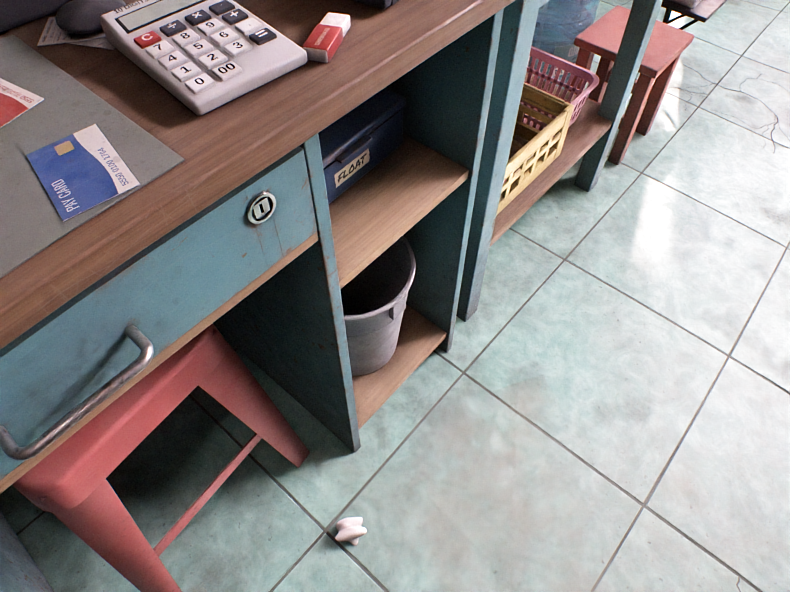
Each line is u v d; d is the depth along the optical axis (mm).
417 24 508
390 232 707
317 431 1073
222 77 431
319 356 821
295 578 921
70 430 442
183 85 428
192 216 399
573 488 1006
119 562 709
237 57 451
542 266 1314
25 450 367
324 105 443
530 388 1125
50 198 372
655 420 1083
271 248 511
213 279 473
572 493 1001
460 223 864
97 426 606
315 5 530
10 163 396
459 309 1201
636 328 1210
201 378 690
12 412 382
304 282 675
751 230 1381
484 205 937
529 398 1112
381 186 758
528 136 1231
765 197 1452
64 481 575
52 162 394
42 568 926
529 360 1163
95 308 393
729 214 1414
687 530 958
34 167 392
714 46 1901
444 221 889
